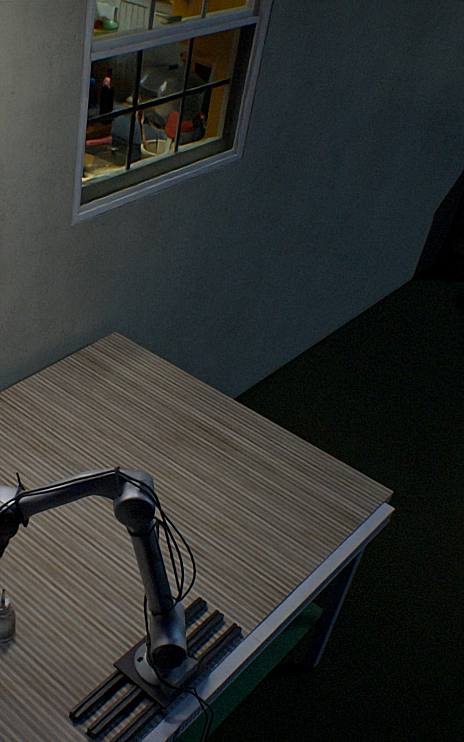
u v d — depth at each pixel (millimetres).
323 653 2633
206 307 3067
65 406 2316
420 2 3140
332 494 2114
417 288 4538
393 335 4144
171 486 2095
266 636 1761
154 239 2613
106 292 2561
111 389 2392
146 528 1380
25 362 2434
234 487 2108
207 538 1965
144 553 1429
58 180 2166
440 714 2492
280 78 2695
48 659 1676
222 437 2259
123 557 1900
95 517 1992
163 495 2067
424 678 2587
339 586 2340
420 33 3263
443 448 3477
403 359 3981
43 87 1975
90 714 1587
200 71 2407
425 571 2934
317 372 3845
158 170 2487
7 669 1651
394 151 3621
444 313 4348
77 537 1938
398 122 3508
